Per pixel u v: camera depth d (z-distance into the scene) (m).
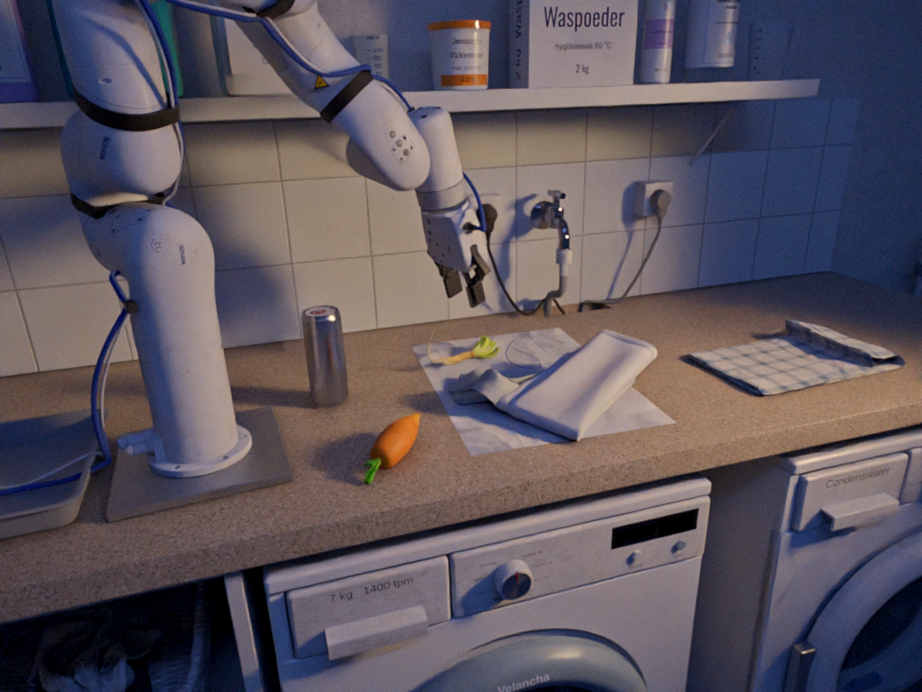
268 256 1.204
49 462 0.860
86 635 1.041
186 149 1.105
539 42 1.055
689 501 0.902
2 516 0.691
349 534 0.735
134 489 0.773
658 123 1.349
